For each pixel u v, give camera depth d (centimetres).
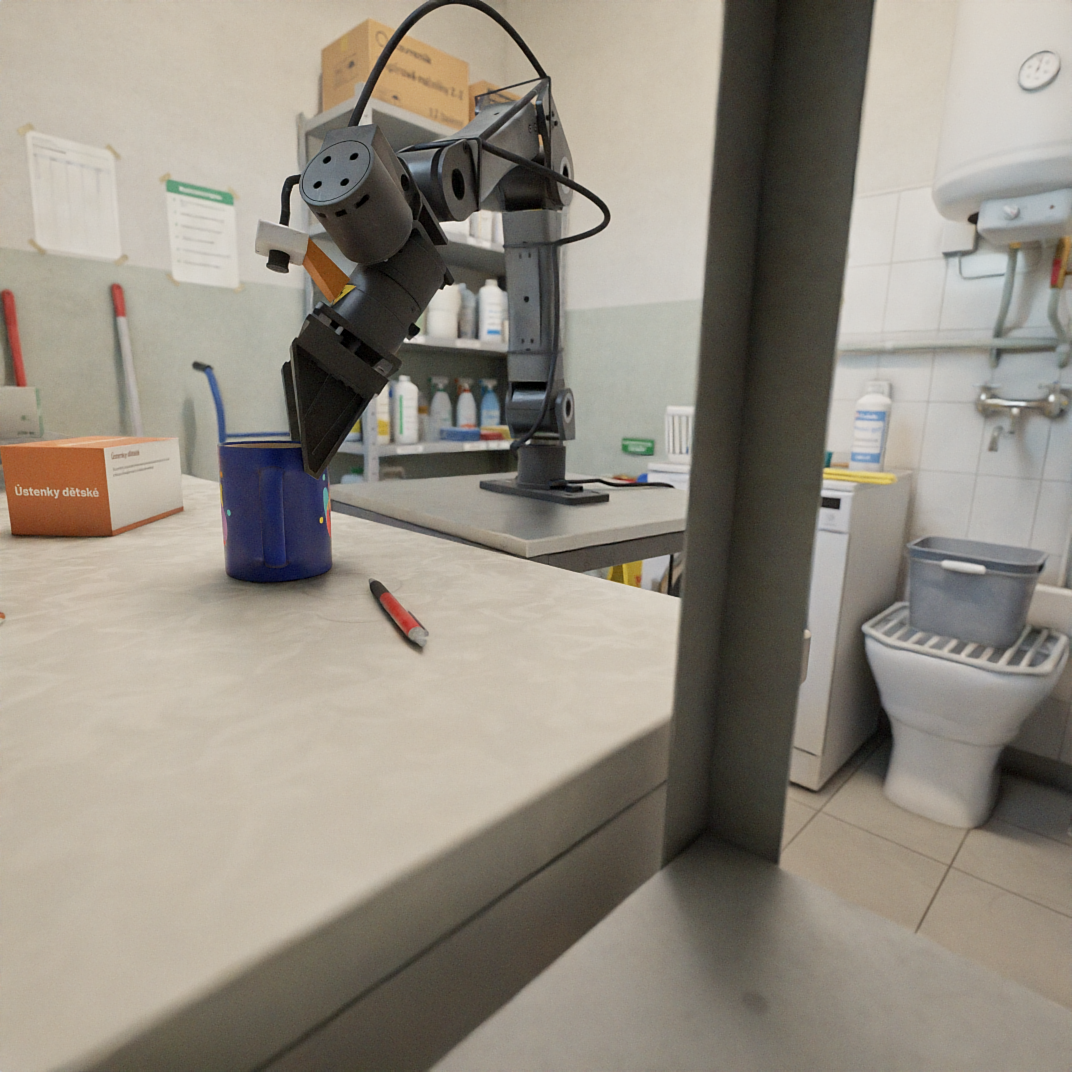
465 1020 24.1
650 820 31.7
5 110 179.4
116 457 65.8
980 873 155.2
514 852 24.6
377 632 41.2
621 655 38.5
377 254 50.3
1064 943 135.5
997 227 153.1
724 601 27.7
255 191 228.5
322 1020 19.4
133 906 19.1
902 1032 20.2
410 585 51.4
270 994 18.0
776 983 21.8
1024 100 141.5
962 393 194.0
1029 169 143.1
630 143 257.6
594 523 71.2
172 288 214.9
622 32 253.8
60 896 19.4
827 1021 20.5
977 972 22.5
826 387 23.9
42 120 185.3
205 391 227.0
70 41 186.9
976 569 161.2
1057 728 189.0
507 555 61.8
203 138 214.6
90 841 21.7
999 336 183.5
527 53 65.0
